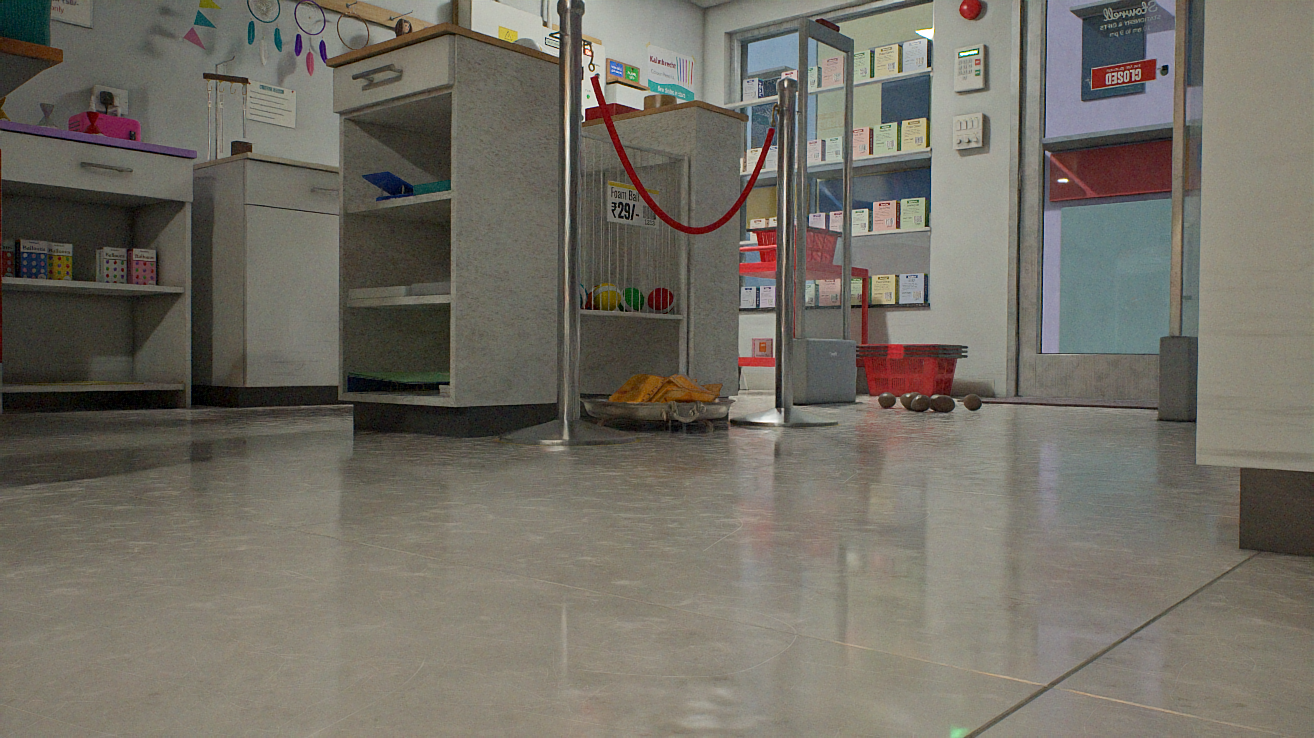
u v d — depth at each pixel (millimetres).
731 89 6216
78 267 3605
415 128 2695
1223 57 1047
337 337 3792
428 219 2707
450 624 722
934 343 5332
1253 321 1032
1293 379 1010
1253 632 719
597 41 5548
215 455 1896
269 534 1074
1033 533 1121
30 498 1321
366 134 2636
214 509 1242
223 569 898
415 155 2750
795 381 4116
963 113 5221
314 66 4312
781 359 2929
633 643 678
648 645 673
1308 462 1003
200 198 3723
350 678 599
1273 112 1019
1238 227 1040
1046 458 1978
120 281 3528
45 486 1440
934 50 5317
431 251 2795
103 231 3665
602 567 921
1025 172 5054
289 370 3650
